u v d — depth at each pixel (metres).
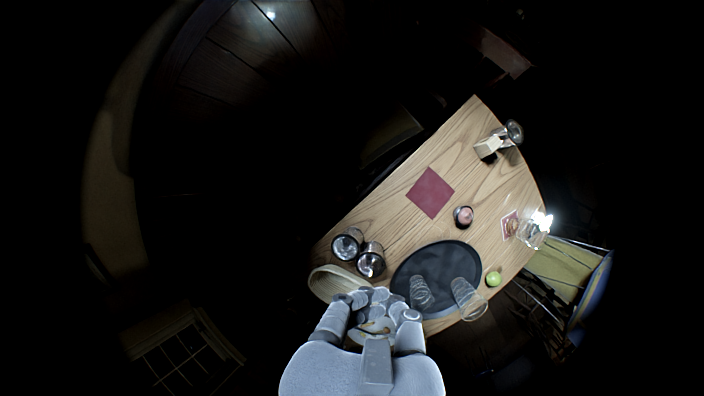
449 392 1.176
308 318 0.540
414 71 0.855
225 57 0.171
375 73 0.559
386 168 0.710
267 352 0.929
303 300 0.585
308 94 0.510
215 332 0.719
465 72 0.476
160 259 0.365
